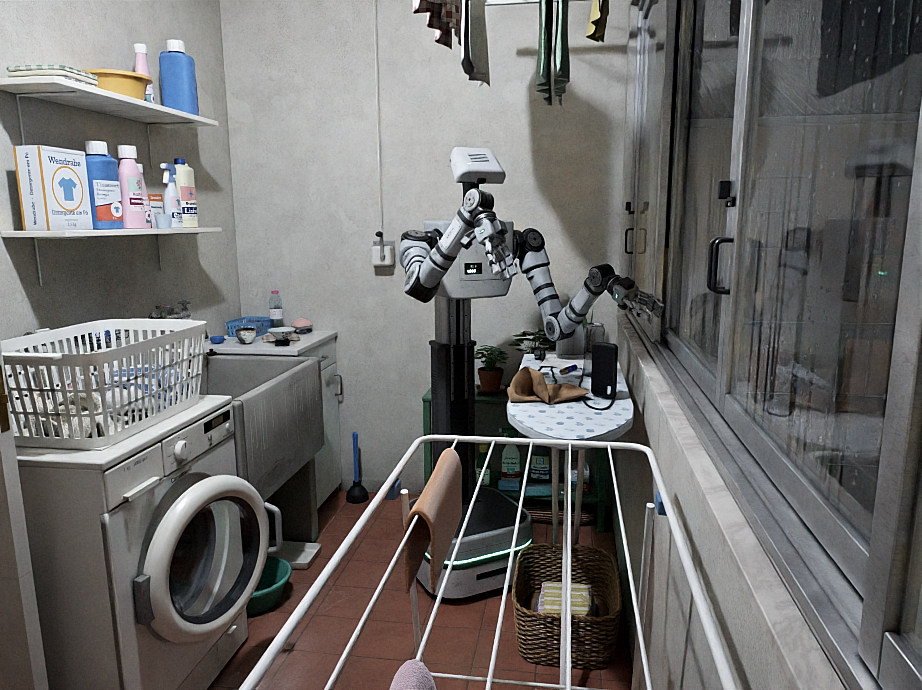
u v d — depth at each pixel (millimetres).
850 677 591
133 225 2316
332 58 3097
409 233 2240
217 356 2855
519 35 2956
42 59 2093
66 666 1635
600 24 2325
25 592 1477
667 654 1420
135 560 1640
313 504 2908
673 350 1981
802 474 904
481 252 2319
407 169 3140
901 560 548
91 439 1585
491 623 2335
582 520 3046
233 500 1905
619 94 2939
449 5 1558
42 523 1567
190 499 1740
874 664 576
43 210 1941
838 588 720
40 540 1577
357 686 2022
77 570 1577
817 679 608
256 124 3208
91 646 1612
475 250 2308
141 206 2344
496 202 3106
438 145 3098
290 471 2533
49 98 2077
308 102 3151
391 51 3051
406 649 2196
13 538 1442
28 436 1603
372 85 3092
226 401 2053
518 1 2522
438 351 2551
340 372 3380
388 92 3087
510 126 3034
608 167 3003
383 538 2965
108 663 1614
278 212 3273
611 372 1878
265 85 3167
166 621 1682
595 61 2929
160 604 1660
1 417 1403
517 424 1708
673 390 1611
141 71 2396
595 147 2995
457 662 2130
